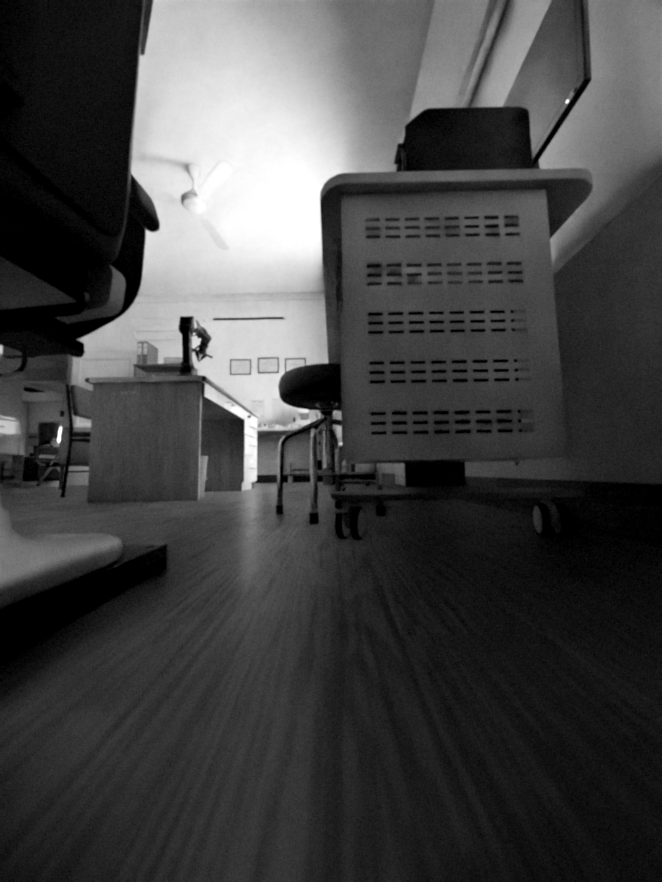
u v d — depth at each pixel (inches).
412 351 26.26
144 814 5.66
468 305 26.58
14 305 18.04
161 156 109.37
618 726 7.40
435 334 26.38
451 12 64.21
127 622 13.02
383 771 6.39
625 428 27.53
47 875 4.82
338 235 32.47
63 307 18.38
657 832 5.25
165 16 75.92
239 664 10.04
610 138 31.41
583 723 7.51
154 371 187.20
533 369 26.05
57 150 13.81
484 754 6.74
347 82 89.40
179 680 9.31
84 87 14.70
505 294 26.64
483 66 56.01
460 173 26.62
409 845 5.13
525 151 27.53
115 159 16.65
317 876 4.75
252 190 123.13
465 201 27.42
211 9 74.90
